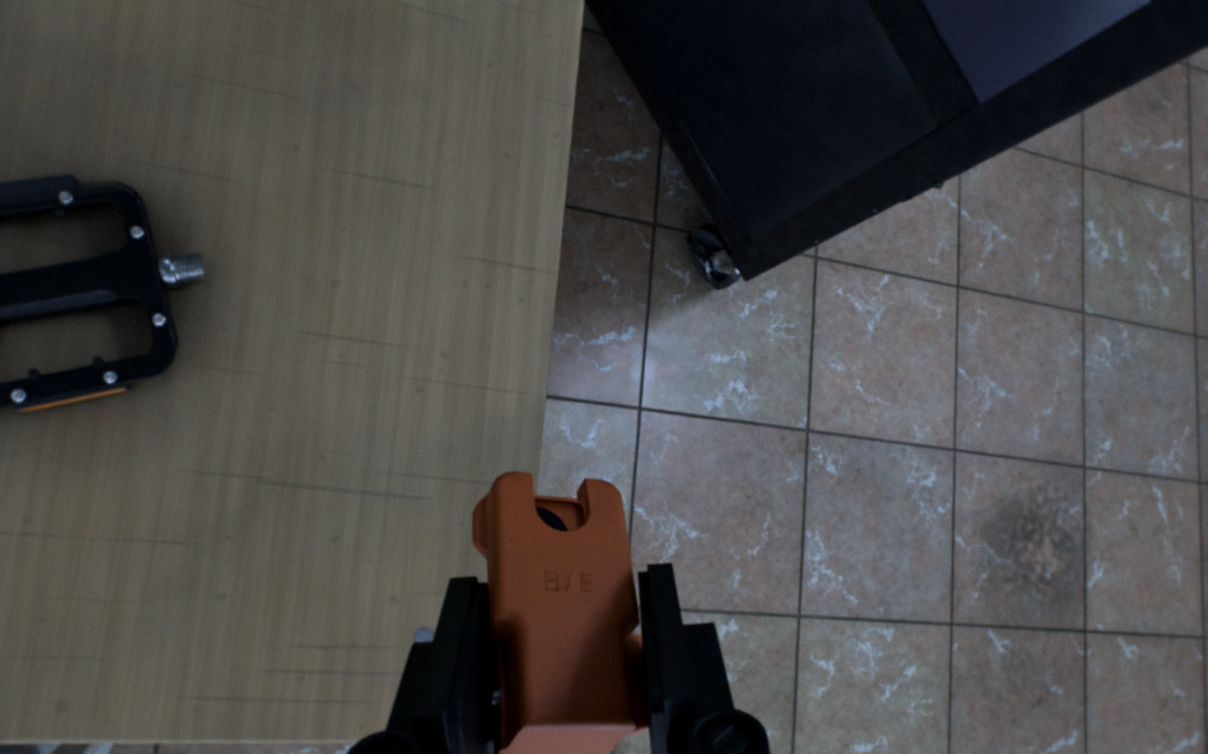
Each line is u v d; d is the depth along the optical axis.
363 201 0.446
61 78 0.407
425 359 0.447
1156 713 1.666
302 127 0.441
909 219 1.616
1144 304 1.793
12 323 0.388
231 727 0.397
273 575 0.410
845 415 1.515
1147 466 1.739
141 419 0.400
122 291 0.384
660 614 0.144
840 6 1.380
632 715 0.144
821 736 1.422
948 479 1.571
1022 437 1.641
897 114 1.391
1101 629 1.646
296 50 0.445
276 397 0.421
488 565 0.159
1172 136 1.885
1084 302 1.737
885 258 1.586
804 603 1.442
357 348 0.436
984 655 1.550
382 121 0.455
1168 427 1.772
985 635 1.556
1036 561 1.615
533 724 0.138
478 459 0.450
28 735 0.371
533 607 0.150
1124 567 1.685
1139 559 1.700
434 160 0.462
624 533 0.167
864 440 1.521
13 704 0.370
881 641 1.482
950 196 1.655
